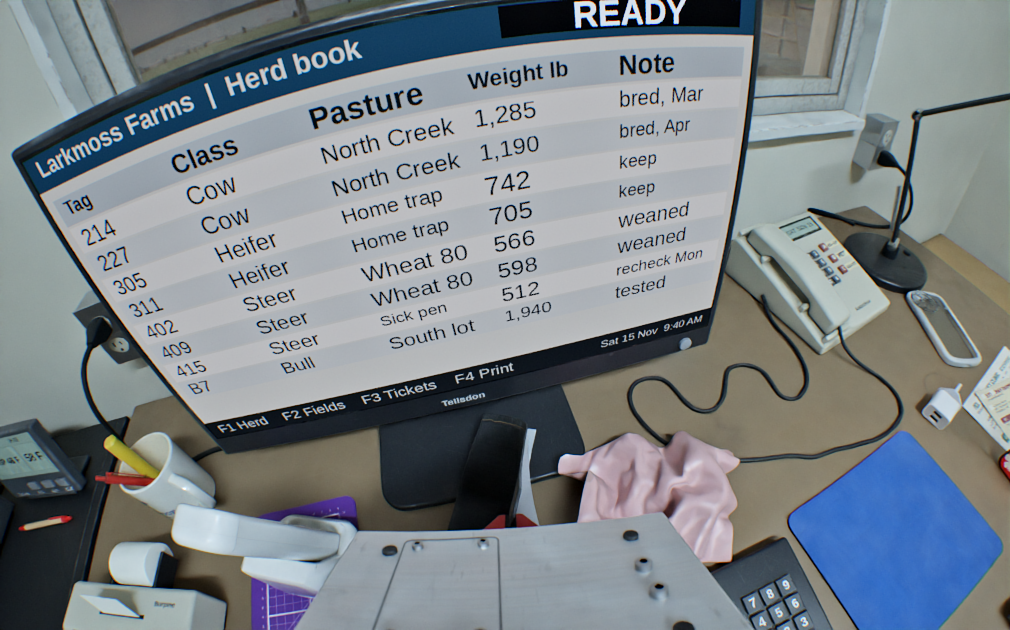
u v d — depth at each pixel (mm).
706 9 227
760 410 465
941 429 388
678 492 370
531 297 349
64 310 459
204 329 299
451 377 387
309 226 271
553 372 413
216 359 319
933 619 253
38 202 203
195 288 276
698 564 123
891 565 303
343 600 116
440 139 255
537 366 401
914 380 451
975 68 624
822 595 306
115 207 224
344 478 464
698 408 476
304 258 284
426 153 259
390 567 137
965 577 268
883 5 488
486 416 458
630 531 148
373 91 228
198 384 330
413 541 155
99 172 207
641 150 286
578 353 402
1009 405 384
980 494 322
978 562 272
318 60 209
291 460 485
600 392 516
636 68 248
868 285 550
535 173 283
